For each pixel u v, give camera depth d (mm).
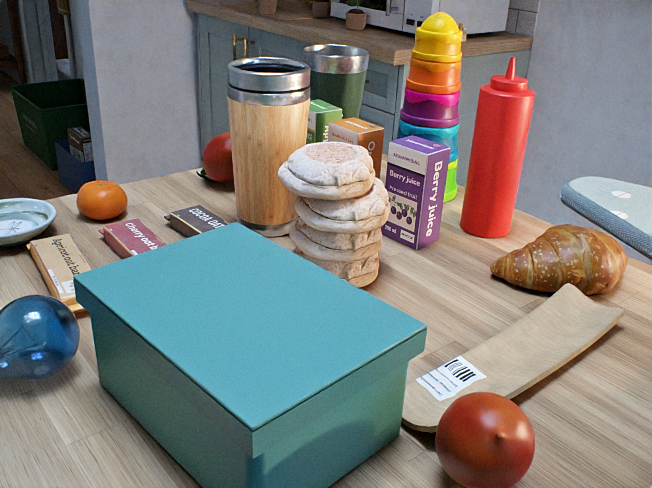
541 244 611
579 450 425
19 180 3181
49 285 560
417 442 426
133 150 2685
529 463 353
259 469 330
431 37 720
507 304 587
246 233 493
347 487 389
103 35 2430
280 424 321
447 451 360
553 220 2192
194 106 2784
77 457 400
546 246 607
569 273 587
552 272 591
